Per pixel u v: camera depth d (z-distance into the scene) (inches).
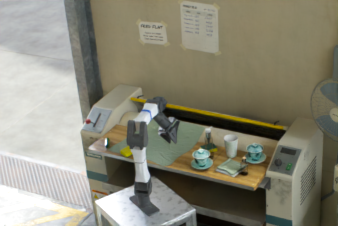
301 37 158.13
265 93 170.30
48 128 249.93
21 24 329.38
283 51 162.05
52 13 337.86
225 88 174.55
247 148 157.92
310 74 162.21
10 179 225.53
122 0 173.57
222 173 155.88
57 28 322.31
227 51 168.57
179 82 179.63
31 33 319.72
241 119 165.32
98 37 183.05
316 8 152.73
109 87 190.58
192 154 156.67
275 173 154.30
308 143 157.05
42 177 225.42
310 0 152.32
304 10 154.23
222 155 161.55
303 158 156.15
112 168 178.42
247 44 165.17
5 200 216.63
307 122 163.77
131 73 184.75
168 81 180.96
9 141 244.45
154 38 175.58
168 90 182.51
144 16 173.36
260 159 158.91
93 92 191.68
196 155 156.13
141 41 177.74
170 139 155.20
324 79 161.32
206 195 169.72
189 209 148.81
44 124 252.35
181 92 181.06
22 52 303.47
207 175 155.56
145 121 142.11
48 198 216.25
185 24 169.47
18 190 220.50
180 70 177.49
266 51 163.98
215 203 167.49
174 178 175.22
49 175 226.10
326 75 160.55
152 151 164.35
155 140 168.10
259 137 164.19
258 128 167.26
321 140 165.53
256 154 156.66
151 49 177.85
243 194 168.51
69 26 179.87
